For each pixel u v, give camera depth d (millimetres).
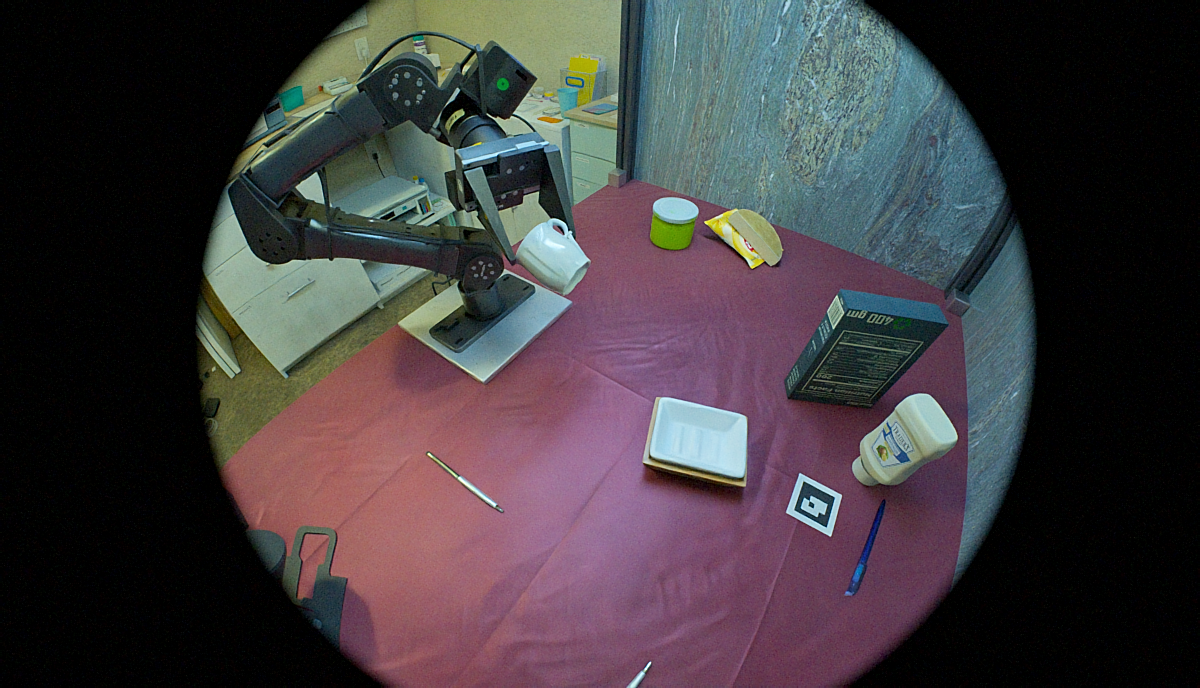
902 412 377
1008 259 551
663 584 373
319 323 1475
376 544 382
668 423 478
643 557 391
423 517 408
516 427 494
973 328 616
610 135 1198
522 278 690
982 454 438
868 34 539
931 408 362
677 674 315
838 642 328
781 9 594
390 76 320
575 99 1295
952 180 609
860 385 493
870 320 406
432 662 309
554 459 466
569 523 414
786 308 677
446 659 313
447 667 308
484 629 336
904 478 395
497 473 450
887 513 423
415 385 533
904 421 373
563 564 384
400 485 432
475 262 510
